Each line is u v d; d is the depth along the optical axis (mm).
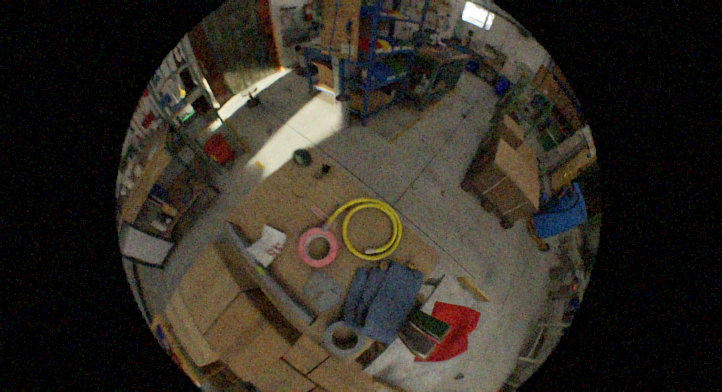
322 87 1837
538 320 893
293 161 616
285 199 550
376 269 456
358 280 456
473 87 2940
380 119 1904
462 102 2401
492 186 1251
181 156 1592
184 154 1607
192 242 1143
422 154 1708
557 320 772
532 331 844
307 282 445
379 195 1470
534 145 2305
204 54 2441
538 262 1235
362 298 418
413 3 855
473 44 2904
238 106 2030
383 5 841
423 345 290
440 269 1229
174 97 1073
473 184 1417
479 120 2208
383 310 399
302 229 512
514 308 1032
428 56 1309
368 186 1500
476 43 2790
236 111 1969
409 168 1614
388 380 370
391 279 436
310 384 516
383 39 1064
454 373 801
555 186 1636
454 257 1273
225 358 331
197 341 325
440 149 1769
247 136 1719
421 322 387
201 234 1192
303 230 511
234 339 387
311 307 418
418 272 460
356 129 1799
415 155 1693
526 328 889
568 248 1239
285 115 1882
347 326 348
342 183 587
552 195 1030
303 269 462
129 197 367
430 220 1402
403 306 405
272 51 2927
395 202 1452
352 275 465
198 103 936
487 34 2182
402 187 1519
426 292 1150
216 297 448
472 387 668
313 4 1495
